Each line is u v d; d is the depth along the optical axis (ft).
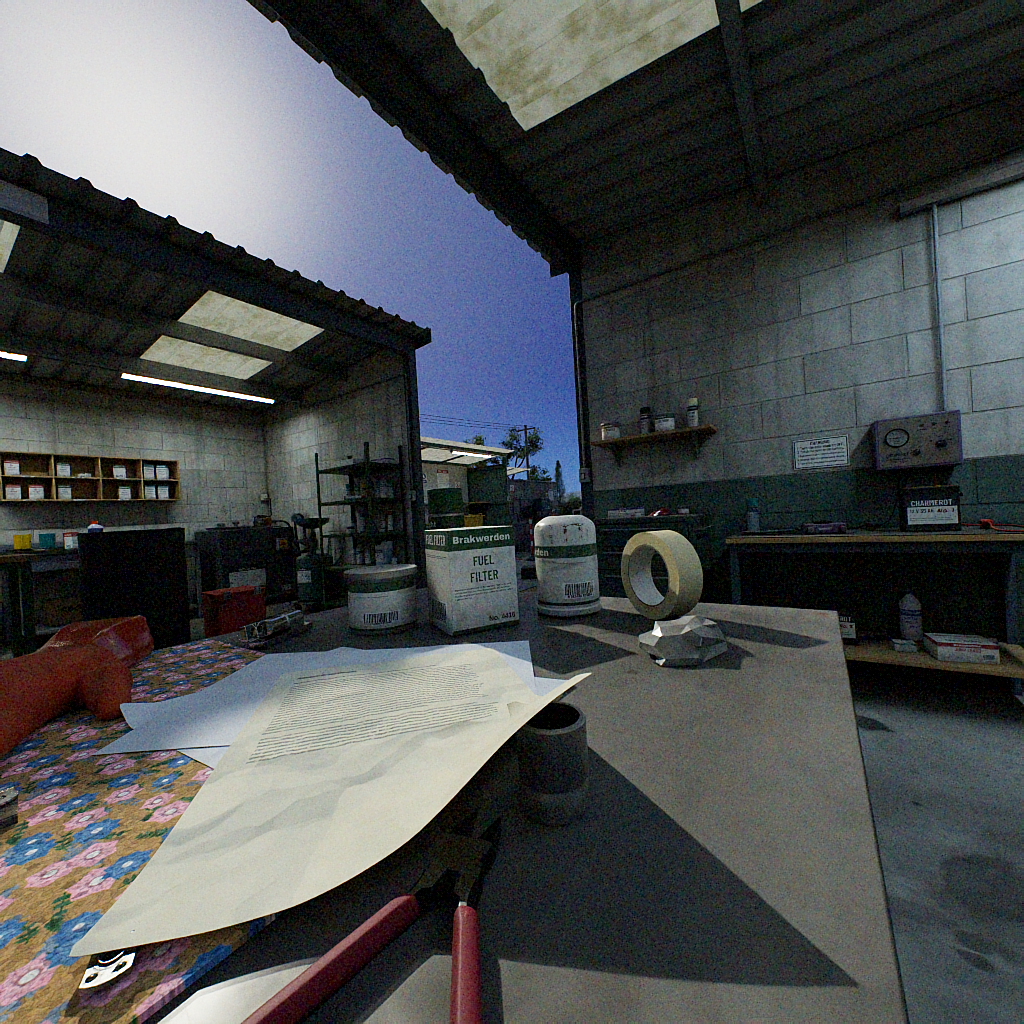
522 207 8.760
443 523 2.565
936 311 7.299
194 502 18.587
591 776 0.794
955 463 6.880
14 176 7.733
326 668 1.422
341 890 0.578
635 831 0.653
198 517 18.680
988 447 7.015
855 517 7.992
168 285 11.233
